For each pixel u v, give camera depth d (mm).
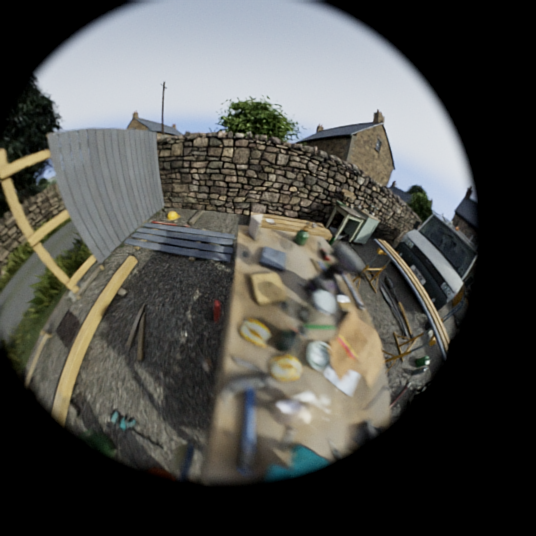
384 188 1549
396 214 1714
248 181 2305
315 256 605
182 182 2472
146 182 1985
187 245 1682
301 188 2180
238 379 189
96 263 1225
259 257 585
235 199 2560
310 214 2502
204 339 808
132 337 660
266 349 260
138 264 1378
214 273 1410
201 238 1836
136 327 747
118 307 867
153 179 2175
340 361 167
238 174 2242
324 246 687
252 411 100
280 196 2379
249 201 2543
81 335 400
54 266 506
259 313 360
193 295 1146
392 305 693
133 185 1672
